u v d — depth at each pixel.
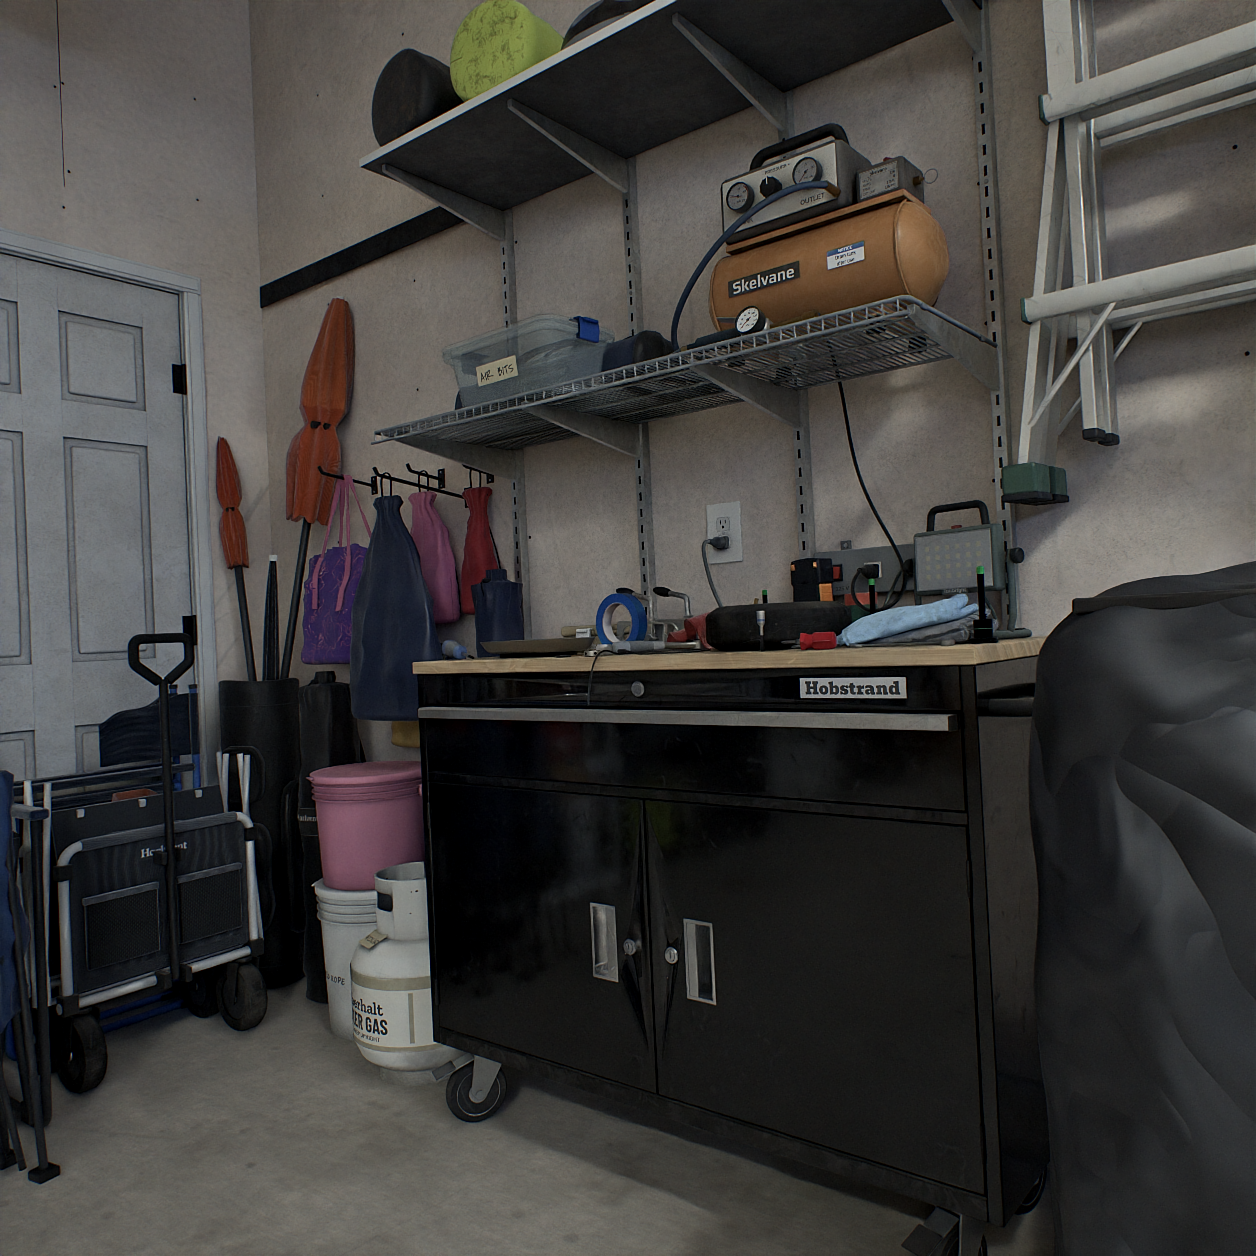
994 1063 1.368
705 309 2.268
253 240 3.364
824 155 1.785
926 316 1.581
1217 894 0.866
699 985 1.699
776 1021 1.579
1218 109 1.597
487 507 2.718
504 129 2.198
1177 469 1.686
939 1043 1.415
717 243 1.793
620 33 1.865
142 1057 2.500
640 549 2.360
